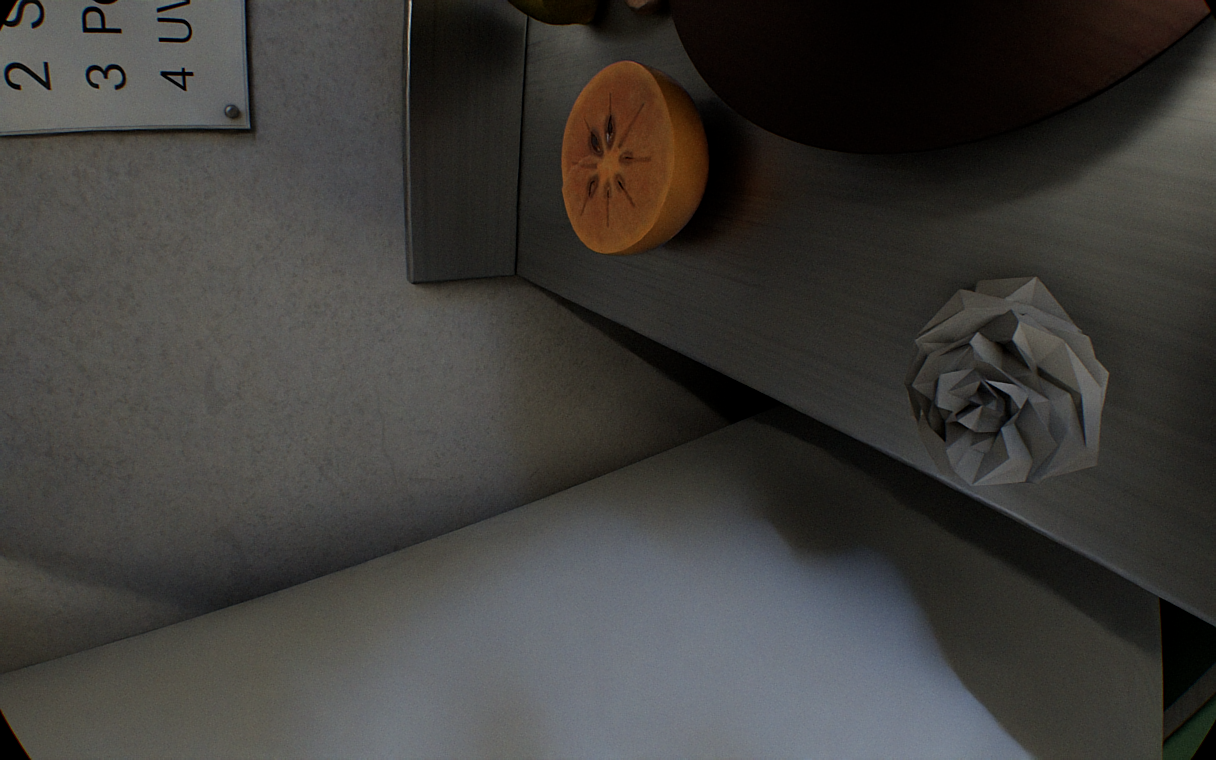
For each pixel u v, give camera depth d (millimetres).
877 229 142
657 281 229
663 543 192
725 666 134
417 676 126
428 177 278
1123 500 98
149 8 164
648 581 168
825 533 197
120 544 239
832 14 112
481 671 129
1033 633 160
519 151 309
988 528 210
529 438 430
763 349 187
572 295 290
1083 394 85
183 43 179
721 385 603
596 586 167
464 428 381
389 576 186
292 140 232
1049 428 90
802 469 252
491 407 390
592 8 215
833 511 213
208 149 208
